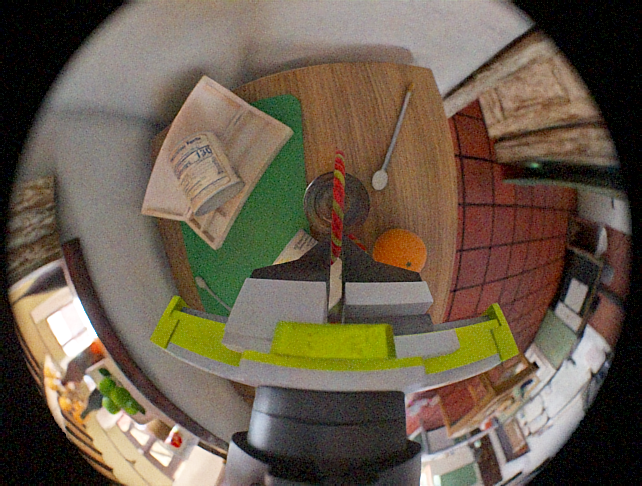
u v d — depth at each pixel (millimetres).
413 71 166
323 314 62
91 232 132
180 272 328
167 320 66
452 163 208
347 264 88
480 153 852
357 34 137
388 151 216
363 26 116
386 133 212
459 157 905
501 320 53
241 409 457
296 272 82
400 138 211
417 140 208
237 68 190
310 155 235
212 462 914
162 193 205
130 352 174
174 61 104
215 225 275
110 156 148
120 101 101
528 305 1126
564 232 754
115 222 188
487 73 119
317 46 170
